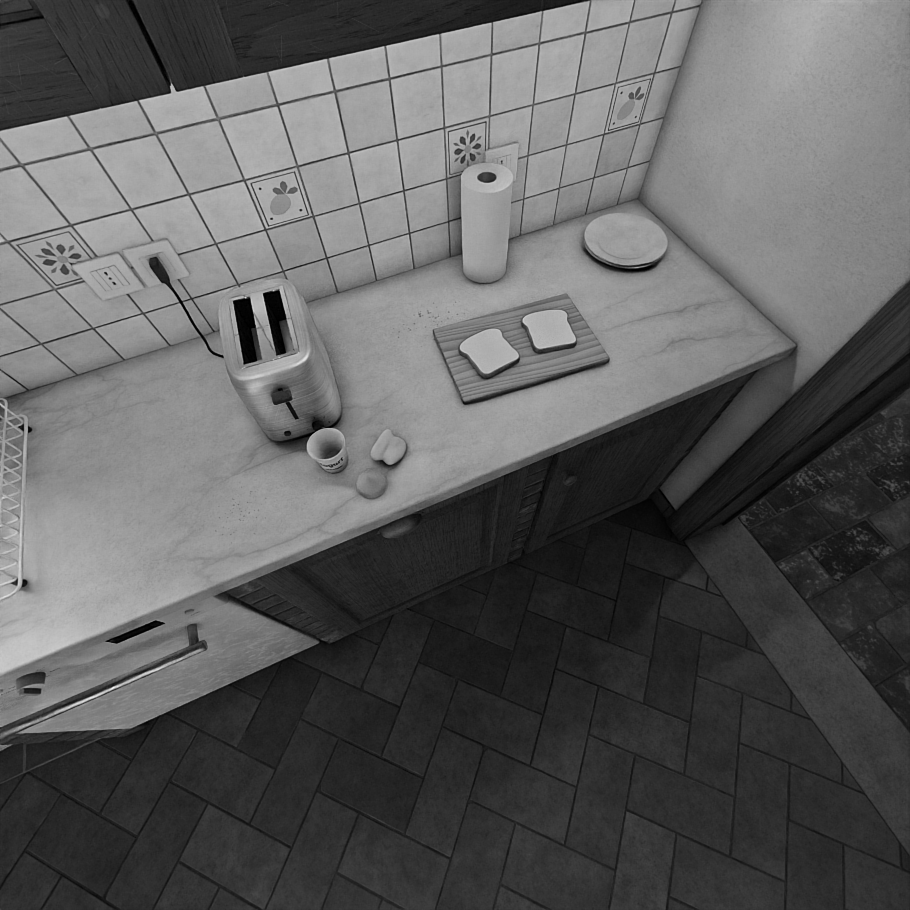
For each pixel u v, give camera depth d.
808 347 1.003
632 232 1.203
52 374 1.009
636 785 1.367
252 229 0.937
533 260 1.185
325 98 0.809
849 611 1.591
